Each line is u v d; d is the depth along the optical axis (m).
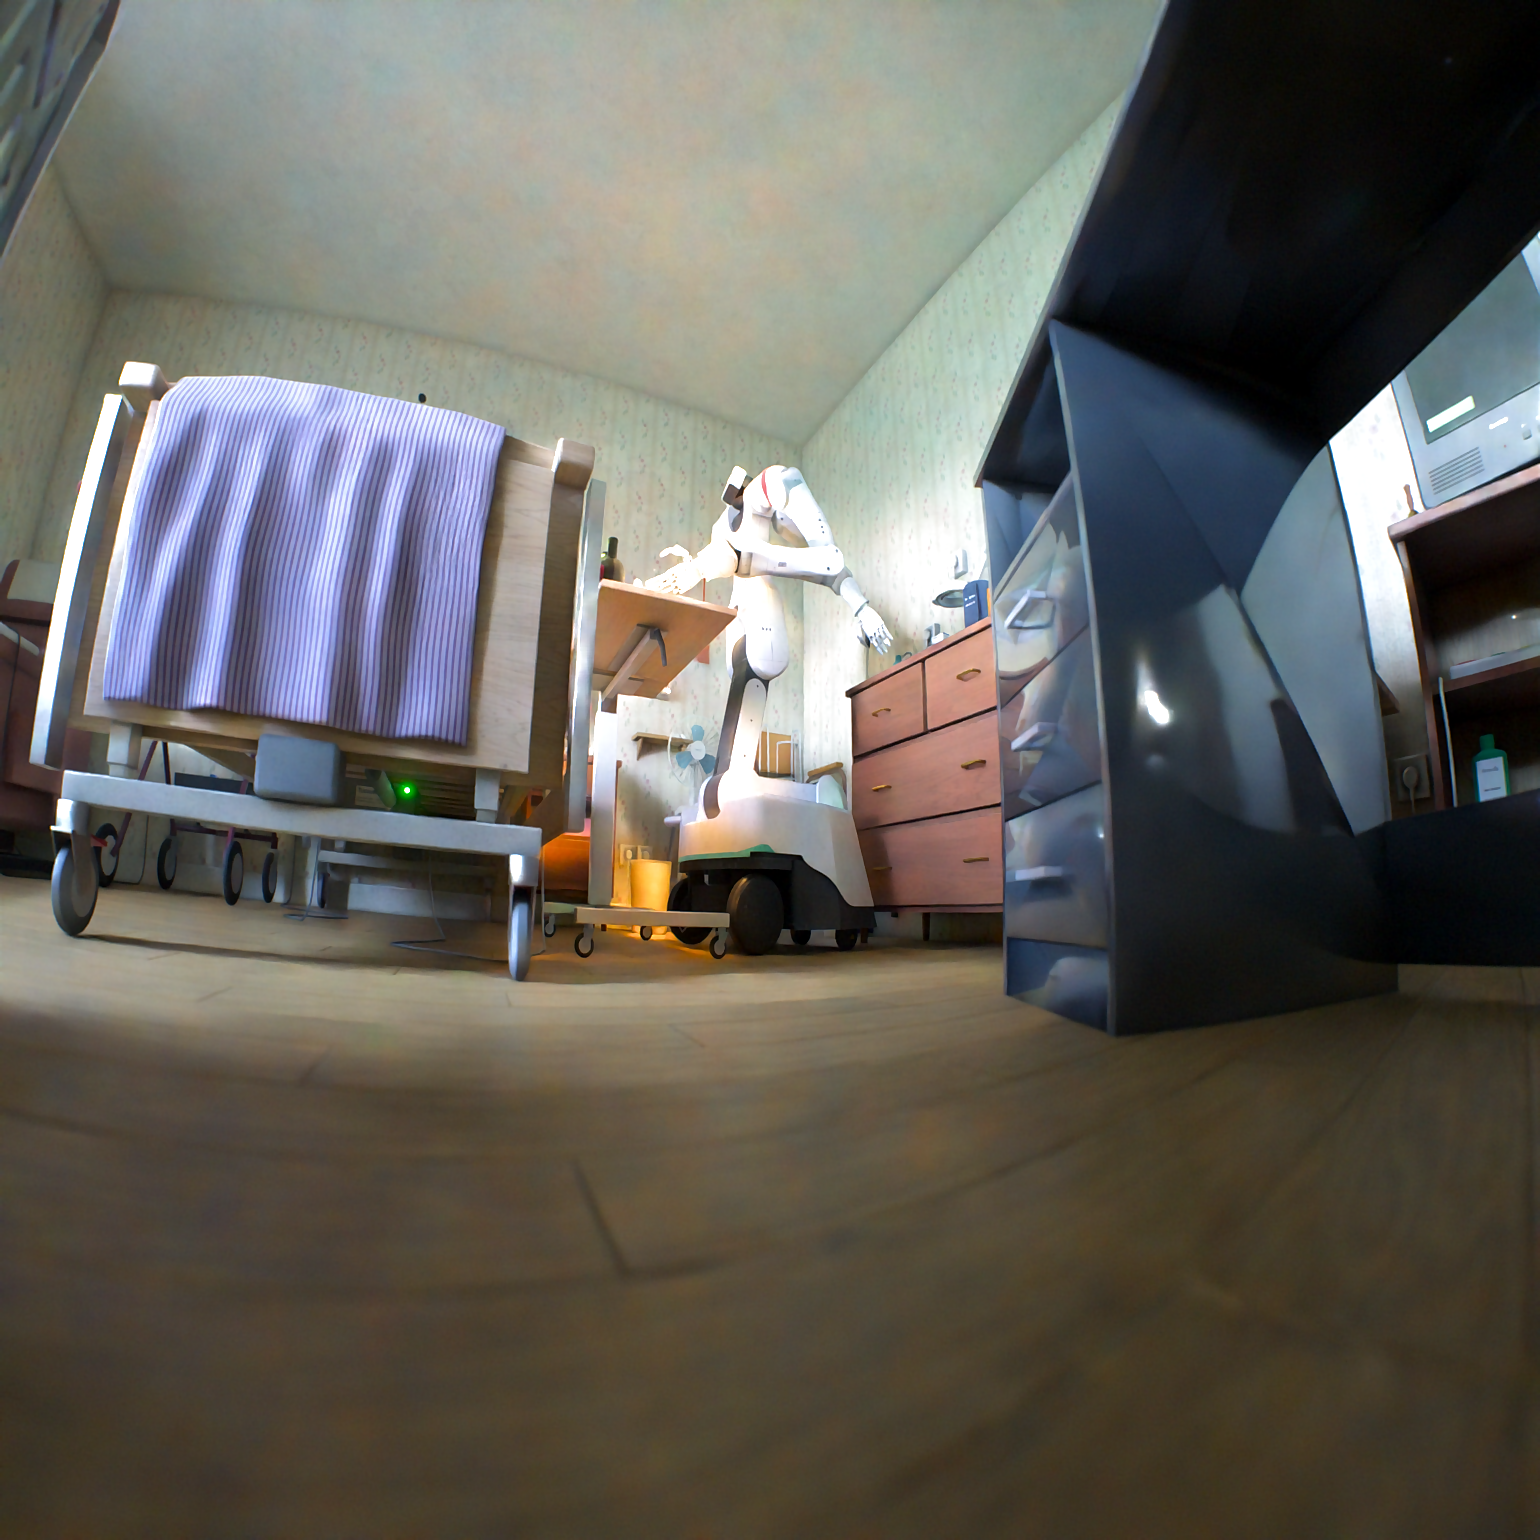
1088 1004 0.668
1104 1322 0.169
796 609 3.878
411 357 2.964
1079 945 0.727
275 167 1.945
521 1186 0.280
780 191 2.378
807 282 2.829
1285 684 0.632
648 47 1.810
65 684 0.709
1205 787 0.623
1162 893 0.611
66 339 1.911
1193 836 0.617
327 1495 0.095
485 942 1.695
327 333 2.756
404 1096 0.380
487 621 1.027
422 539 0.983
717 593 3.642
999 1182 0.293
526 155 2.165
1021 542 1.049
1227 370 0.698
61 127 0.363
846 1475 0.124
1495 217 0.335
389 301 2.761
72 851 0.666
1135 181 0.524
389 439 0.968
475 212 2.381
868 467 3.317
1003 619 0.985
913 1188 0.295
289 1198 0.218
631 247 2.642
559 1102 0.416
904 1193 0.290
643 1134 0.370
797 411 3.722
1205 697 0.638
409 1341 0.156
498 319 2.982
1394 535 0.837
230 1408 0.107
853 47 1.797
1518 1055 0.264
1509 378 0.603
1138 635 0.653
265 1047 0.418
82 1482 0.066
